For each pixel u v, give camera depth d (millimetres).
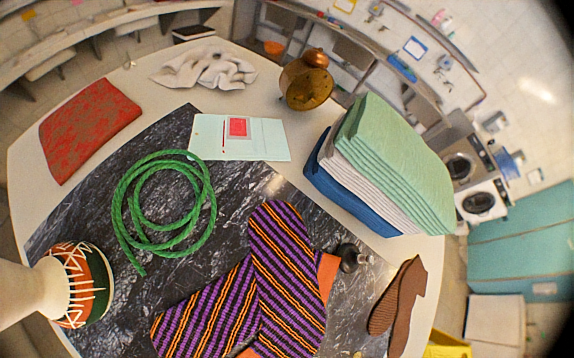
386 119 182
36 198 116
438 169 178
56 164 144
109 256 137
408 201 158
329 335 155
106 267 116
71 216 135
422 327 171
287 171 268
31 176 122
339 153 194
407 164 148
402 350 142
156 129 240
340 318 170
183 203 200
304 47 1920
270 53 1906
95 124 198
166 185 204
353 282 201
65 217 131
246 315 148
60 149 156
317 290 179
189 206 200
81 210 146
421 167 155
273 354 129
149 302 130
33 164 131
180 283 153
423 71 1175
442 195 143
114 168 189
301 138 313
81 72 732
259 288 167
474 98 886
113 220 153
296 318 158
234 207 216
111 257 138
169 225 176
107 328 92
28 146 134
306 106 338
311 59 239
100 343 77
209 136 257
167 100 278
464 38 636
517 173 576
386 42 1248
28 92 395
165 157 222
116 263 137
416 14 824
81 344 64
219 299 151
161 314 126
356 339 154
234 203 219
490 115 814
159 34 1130
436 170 173
